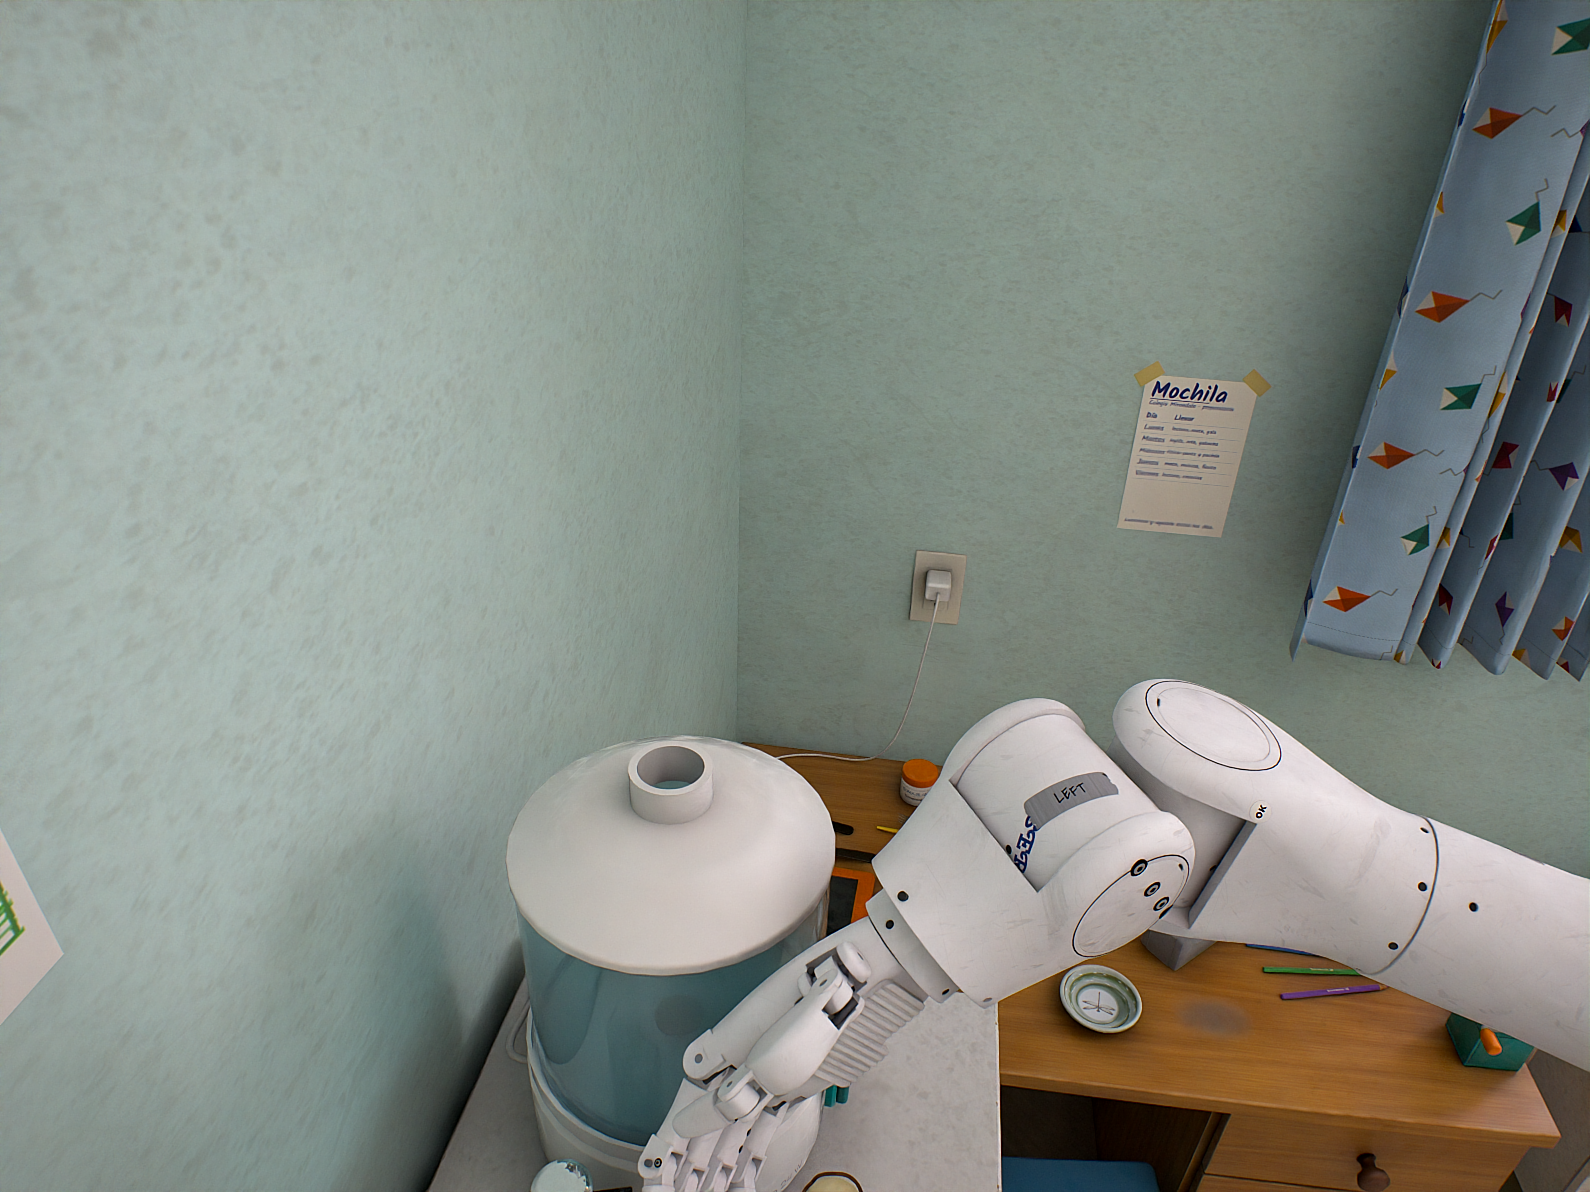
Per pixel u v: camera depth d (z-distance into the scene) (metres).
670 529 1.057
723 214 1.143
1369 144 1.122
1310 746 1.522
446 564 0.550
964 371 1.316
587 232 0.712
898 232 1.242
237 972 0.397
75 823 0.307
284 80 0.368
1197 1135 1.211
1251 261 1.202
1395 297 1.198
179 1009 0.364
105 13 0.283
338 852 0.467
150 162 0.308
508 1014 0.666
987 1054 0.656
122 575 0.318
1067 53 1.122
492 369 0.582
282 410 0.392
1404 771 1.521
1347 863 0.437
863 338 1.313
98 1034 0.323
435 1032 0.595
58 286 0.280
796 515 1.449
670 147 0.897
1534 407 1.103
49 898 0.299
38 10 0.260
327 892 0.461
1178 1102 1.121
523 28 0.567
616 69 0.731
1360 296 1.203
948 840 0.439
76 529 0.297
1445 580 1.244
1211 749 0.446
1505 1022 0.437
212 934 0.380
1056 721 0.458
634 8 0.755
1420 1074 1.143
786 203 1.243
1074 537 1.408
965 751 0.455
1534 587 1.177
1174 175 1.168
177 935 0.360
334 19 0.393
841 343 1.320
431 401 0.513
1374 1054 1.165
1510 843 1.560
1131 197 1.186
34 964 0.294
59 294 0.281
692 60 0.936
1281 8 1.070
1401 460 1.152
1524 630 1.264
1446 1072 1.145
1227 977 1.259
